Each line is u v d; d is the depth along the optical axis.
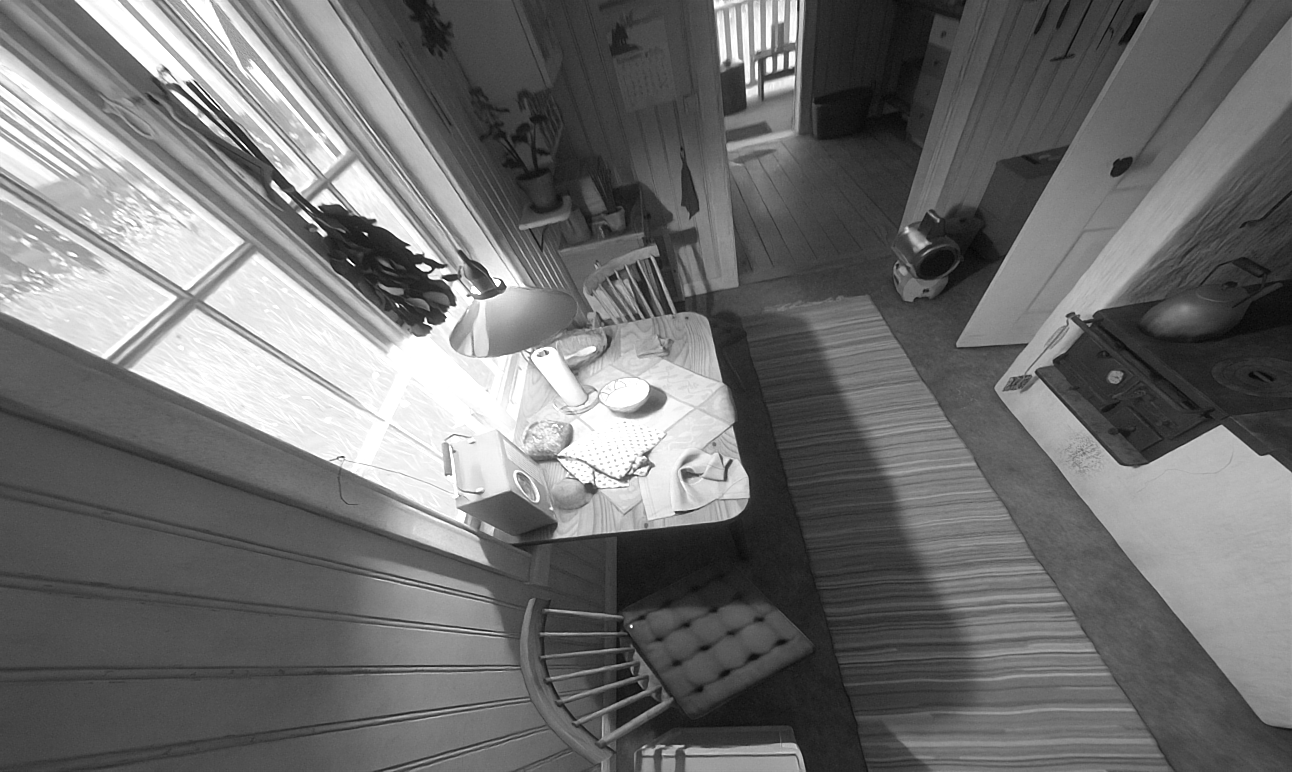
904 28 3.508
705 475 1.056
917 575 1.513
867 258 2.708
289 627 0.521
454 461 0.962
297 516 0.557
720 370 1.307
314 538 0.573
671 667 1.057
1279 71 0.851
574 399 1.299
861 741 1.268
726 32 4.662
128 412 0.407
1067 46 1.789
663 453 1.149
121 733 0.372
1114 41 1.781
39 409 0.352
